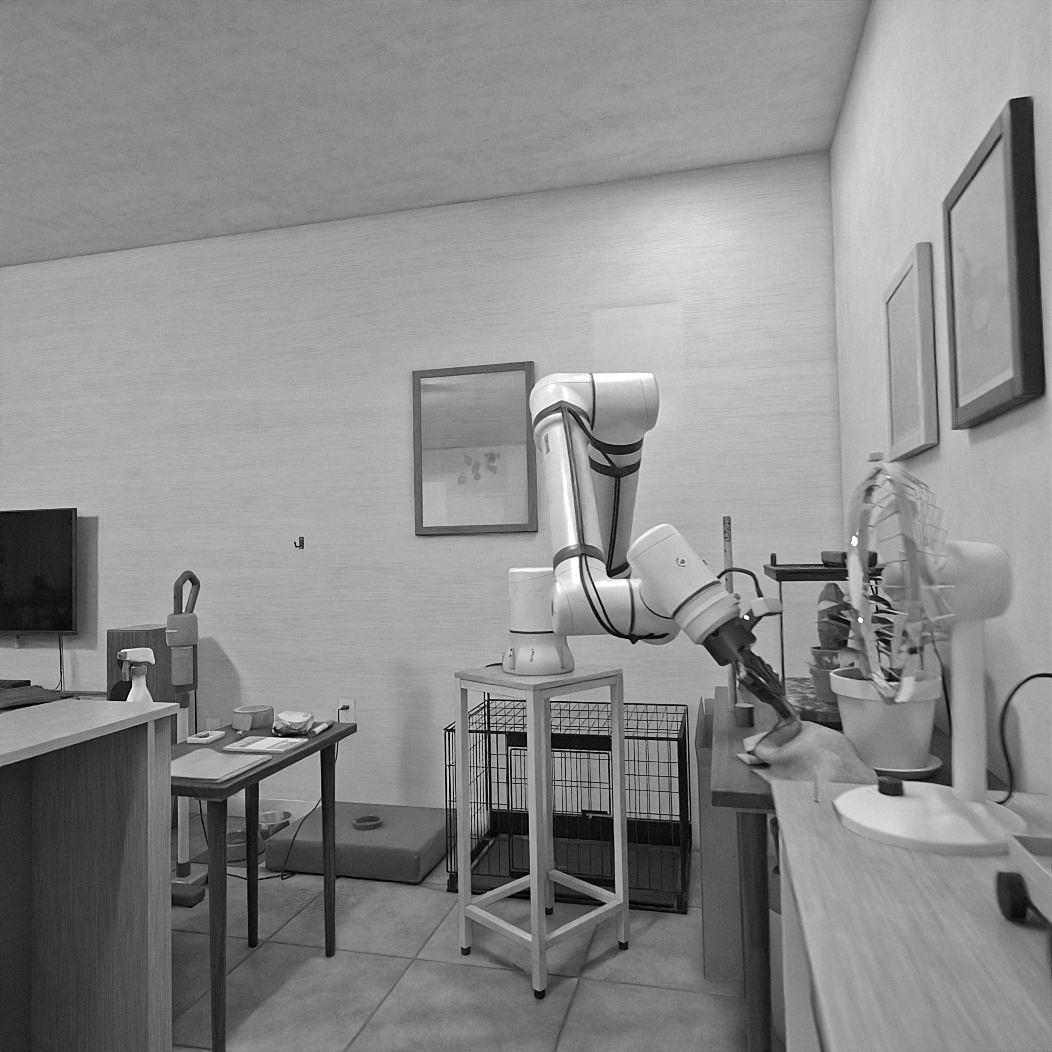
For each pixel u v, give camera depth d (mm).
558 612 1335
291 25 2025
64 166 2723
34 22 1993
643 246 2885
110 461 3452
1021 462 1092
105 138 2548
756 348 2772
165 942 1521
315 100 2361
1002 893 638
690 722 2789
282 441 3239
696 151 2713
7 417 3604
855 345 2344
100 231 3267
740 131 2589
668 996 1866
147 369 3418
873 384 2095
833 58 2211
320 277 3218
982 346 1169
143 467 3407
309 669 3175
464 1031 1746
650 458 2854
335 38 2080
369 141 2602
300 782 3169
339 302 3193
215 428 3322
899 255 1762
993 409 1118
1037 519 1043
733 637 1198
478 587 3005
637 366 2877
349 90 2314
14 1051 1477
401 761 3062
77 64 2165
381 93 2332
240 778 1639
